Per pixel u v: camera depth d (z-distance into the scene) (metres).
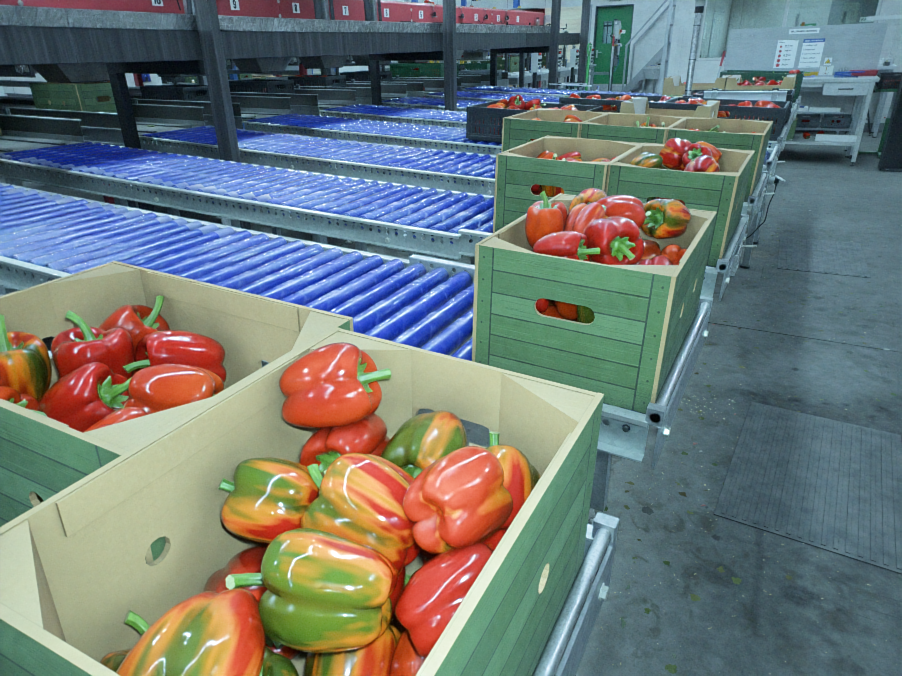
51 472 0.563
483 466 0.503
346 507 0.511
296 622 0.439
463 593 0.462
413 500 0.492
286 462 0.589
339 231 2.053
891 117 6.922
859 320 3.407
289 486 0.553
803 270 4.134
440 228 1.898
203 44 2.859
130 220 1.914
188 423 0.540
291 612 0.440
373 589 0.445
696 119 2.487
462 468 0.495
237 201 2.185
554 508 0.504
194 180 2.407
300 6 5.921
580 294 0.950
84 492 0.467
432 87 6.240
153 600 0.551
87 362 0.745
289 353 0.657
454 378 0.657
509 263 0.986
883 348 3.102
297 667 0.576
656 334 0.919
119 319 0.821
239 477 0.563
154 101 4.290
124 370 0.782
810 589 1.772
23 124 3.329
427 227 1.944
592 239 0.995
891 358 3.007
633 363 0.952
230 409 0.581
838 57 7.428
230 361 0.862
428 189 2.332
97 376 0.707
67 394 0.691
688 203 1.563
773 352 3.084
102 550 0.494
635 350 0.943
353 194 2.246
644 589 1.775
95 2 4.293
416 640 0.458
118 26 2.549
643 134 2.247
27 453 0.570
